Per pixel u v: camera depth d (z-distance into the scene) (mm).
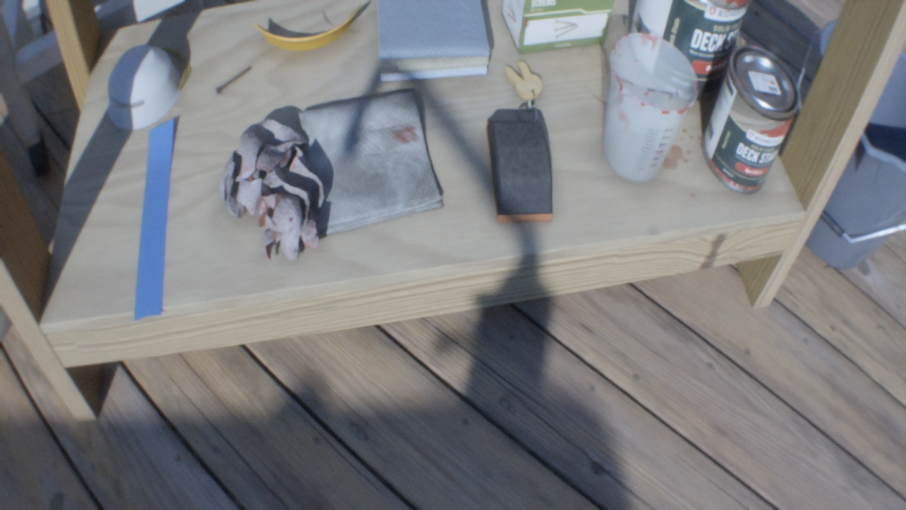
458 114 853
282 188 733
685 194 821
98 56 871
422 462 829
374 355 899
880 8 628
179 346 725
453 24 881
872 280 1048
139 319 675
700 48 852
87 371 781
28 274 623
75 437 783
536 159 773
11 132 1051
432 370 902
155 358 860
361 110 812
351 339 908
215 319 706
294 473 804
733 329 969
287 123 822
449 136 832
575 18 908
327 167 781
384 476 816
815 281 1033
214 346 740
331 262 723
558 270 786
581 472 838
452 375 894
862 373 945
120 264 694
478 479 824
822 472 853
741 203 824
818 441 879
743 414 896
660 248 804
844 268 1036
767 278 941
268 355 883
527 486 824
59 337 662
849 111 714
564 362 918
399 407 865
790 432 885
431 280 744
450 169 804
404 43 851
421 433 849
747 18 1409
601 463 846
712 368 931
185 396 838
